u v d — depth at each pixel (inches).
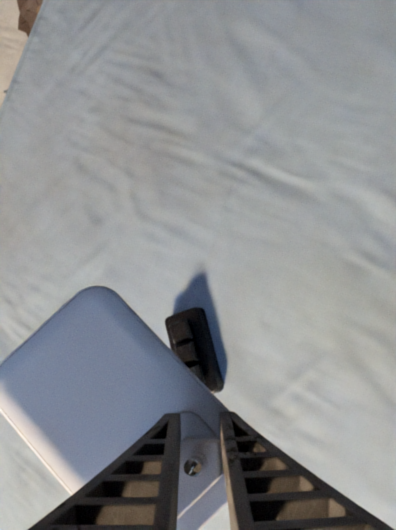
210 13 21.44
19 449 23.01
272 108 19.69
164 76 22.03
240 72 20.47
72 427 6.91
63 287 22.96
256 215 19.44
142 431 6.89
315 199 18.54
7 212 25.06
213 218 20.19
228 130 20.38
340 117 18.50
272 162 19.42
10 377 7.10
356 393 17.11
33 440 6.91
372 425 16.76
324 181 18.48
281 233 18.94
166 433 5.81
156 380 7.06
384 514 16.20
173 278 20.63
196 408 6.95
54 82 24.81
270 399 18.35
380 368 16.89
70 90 24.28
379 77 18.05
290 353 18.25
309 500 3.89
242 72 20.43
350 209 17.96
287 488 4.33
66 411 6.97
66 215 23.39
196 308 19.51
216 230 20.08
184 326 19.04
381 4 18.31
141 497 3.98
